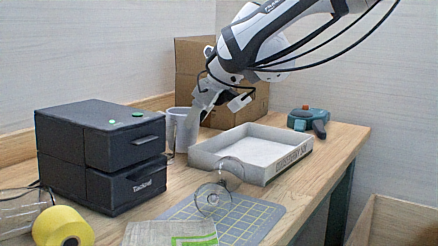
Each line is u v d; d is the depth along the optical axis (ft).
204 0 4.934
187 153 3.395
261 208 2.501
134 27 3.958
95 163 2.275
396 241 4.676
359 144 3.923
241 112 4.074
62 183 2.483
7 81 2.920
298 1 2.371
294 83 4.908
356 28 4.438
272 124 4.360
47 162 2.522
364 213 4.228
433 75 4.183
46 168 2.542
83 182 2.369
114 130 2.194
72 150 2.362
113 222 2.284
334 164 3.303
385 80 4.413
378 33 4.344
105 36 3.654
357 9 2.433
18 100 3.021
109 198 2.272
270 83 5.055
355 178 4.807
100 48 3.627
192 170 3.051
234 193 2.685
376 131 4.575
